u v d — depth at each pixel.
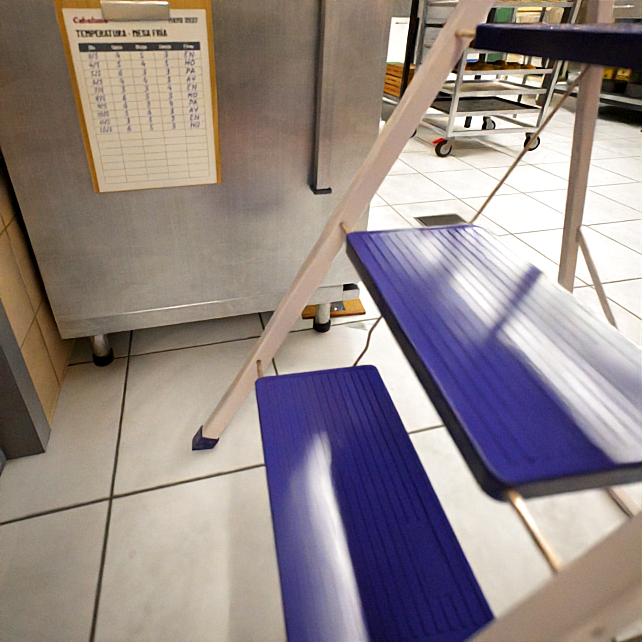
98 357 0.975
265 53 0.717
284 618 0.391
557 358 0.349
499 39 0.407
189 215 0.825
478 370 0.337
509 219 1.694
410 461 0.526
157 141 0.729
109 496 0.722
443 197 1.890
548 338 0.371
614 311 1.177
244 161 0.799
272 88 0.747
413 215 1.721
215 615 0.582
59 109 0.685
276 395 0.615
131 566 0.632
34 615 0.584
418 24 5.450
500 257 0.492
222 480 0.746
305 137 0.804
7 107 0.667
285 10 0.693
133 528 0.677
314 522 0.462
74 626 0.573
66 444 0.807
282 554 0.435
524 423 0.293
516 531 0.678
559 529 0.682
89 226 0.789
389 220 1.678
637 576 0.191
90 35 0.634
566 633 0.207
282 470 0.514
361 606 0.399
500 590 0.611
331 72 0.722
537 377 0.331
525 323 0.387
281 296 0.971
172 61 0.676
